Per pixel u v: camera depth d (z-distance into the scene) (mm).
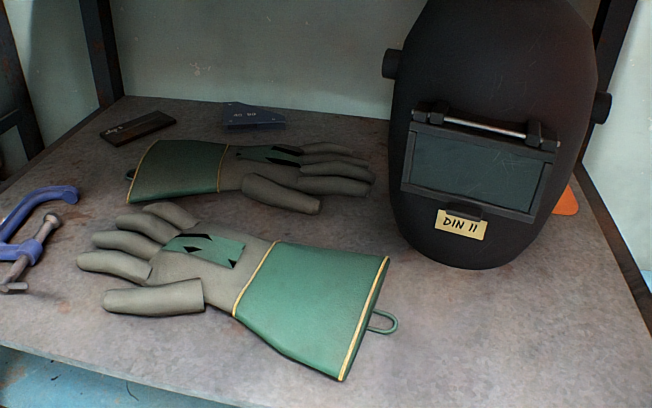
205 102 872
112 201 602
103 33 792
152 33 879
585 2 707
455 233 477
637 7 693
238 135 764
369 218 592
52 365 735
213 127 786
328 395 385
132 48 904
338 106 902
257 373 401
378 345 431
